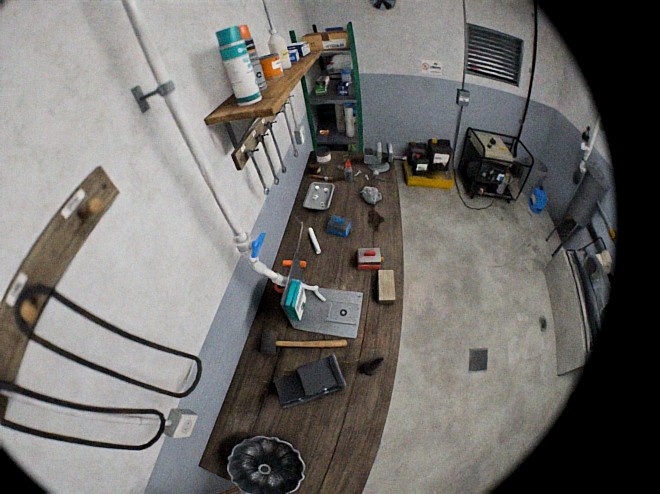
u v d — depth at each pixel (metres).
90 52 0.245
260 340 0.893
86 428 0.237
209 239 0.655
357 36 1.730
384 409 0.579
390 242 1.037
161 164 0.465
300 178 1.497
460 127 1.985
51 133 0.228
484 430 0.671
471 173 1.990
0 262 0.166
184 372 0.549
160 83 0.330
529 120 1.366
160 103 0.431
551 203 1.391
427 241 1.905
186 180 0.547
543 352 0.754
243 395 0.744
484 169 1.683
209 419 0.649
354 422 0.580
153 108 0.416
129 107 0.360
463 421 0.816
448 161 2.138
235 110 0.549
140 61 0.352
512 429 0.523
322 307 0.920
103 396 0.301
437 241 1.868
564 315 0.706
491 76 1.369
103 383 0.310
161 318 0.484
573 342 0.482
